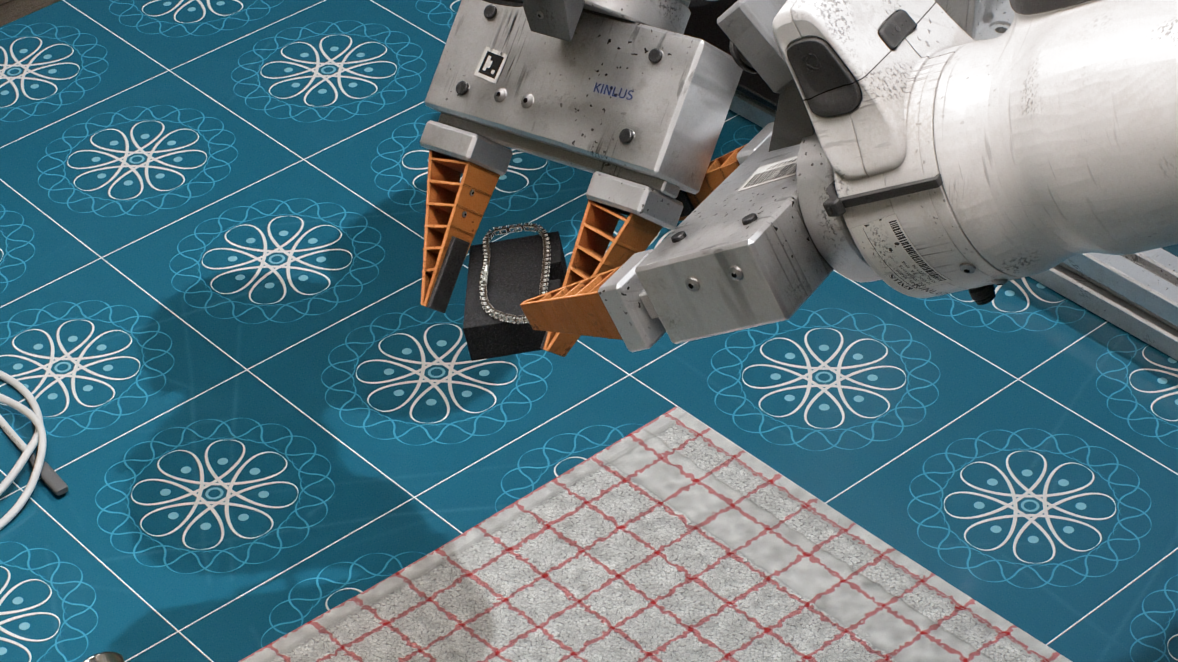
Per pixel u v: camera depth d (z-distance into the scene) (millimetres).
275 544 1506
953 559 1478
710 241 1009
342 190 1787
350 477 1551
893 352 1628
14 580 1487
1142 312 1625
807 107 983
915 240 975
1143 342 1628
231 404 1608
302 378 1627
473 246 1182
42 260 1735
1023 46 954
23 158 1834
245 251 1735
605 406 1596
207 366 1639
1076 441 1555
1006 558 1477
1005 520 1502
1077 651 1416
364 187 1789
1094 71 916
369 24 1960
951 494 1522
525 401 1602
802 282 1006
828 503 1519
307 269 1717
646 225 1111
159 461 1568
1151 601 1444
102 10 1993
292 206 1774
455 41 1166
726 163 1123
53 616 1463
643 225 1110
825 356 1627
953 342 1634
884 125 965
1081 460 1541
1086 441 1555
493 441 1573
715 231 1017
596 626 1440
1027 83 936
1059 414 1575
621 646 1427
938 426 1570
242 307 1686
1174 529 1490
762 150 1086
